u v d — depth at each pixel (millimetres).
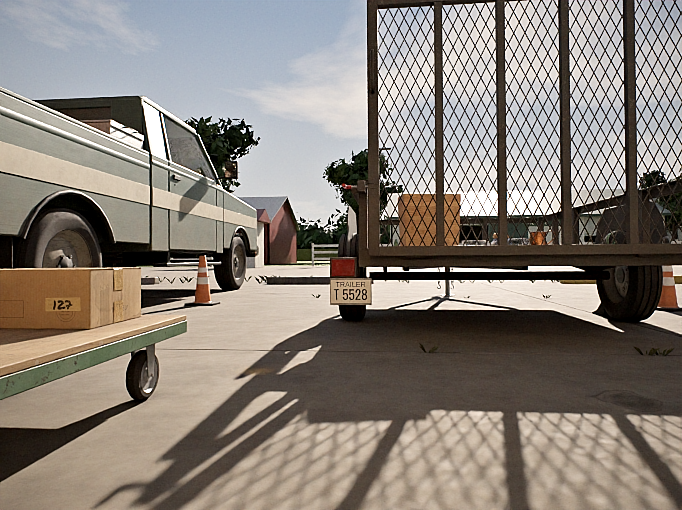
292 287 7182
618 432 1164
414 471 959
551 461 1001
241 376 1747
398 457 1027
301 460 1015
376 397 1471
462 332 2739
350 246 3168
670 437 1129
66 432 1190
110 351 1167
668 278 3812
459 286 7136
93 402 1440
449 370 1817
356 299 2311
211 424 1241
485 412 1321
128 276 1479
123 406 1399
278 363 1960
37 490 891
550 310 3838
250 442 1117
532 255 2229
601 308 3453
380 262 2299
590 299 4803
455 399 1445
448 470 962
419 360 1998
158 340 1411
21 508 826
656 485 893
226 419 1279
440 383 1630
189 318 3482
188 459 1024
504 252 2184
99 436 1162
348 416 1296
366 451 1060
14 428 1221
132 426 1230
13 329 1294
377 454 1043
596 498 847
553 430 1180
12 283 1301
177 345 2388
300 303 4593
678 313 3575
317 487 895
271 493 873
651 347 2248
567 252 2156
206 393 1528
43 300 1293
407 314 3634
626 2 2146
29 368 906
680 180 2364
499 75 2197
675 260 2167
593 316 3432
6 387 849
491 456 1029
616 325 2975
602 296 3363
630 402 1403
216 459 1023
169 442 1120
